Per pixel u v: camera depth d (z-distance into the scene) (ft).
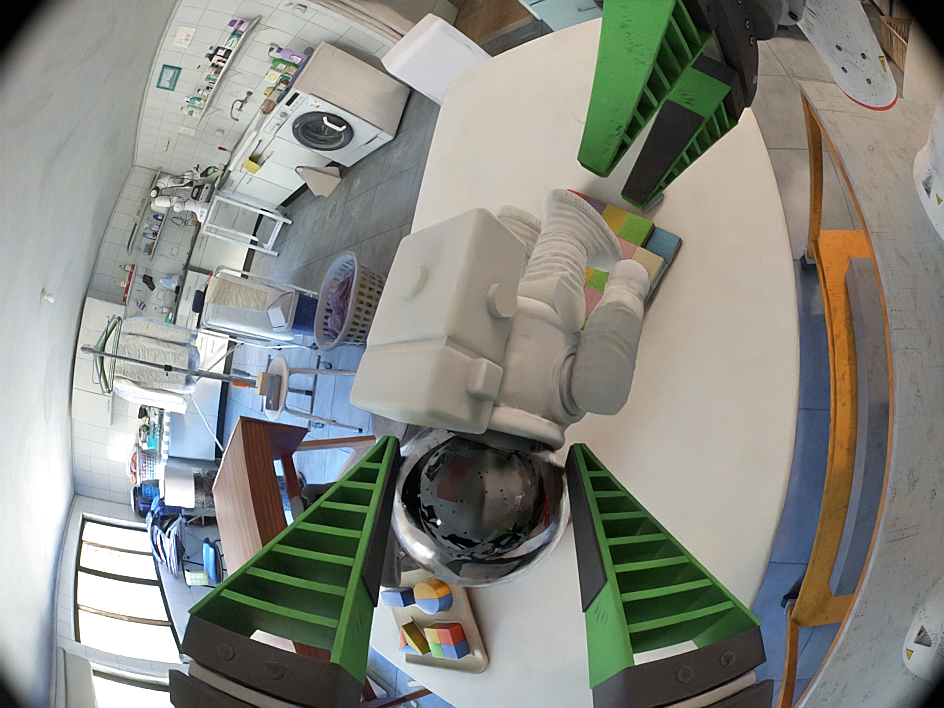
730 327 1.051
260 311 7.114
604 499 0.351
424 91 5.983
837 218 2.203
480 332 0.361
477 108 2.090
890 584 0.398
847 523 1.439
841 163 0.801
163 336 6.207
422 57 5.320
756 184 0.995
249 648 0.185
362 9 5.578
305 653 2.813
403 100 7.766
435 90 6.024
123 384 5.511
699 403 1.092
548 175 1.641
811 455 2.305
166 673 3.586
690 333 1.145
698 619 0.222
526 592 1.368
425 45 5.107
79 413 8.680
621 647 0.210
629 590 0.294
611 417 1.293
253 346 11.765
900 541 0.443
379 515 0.326
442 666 1.484
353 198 8.503
